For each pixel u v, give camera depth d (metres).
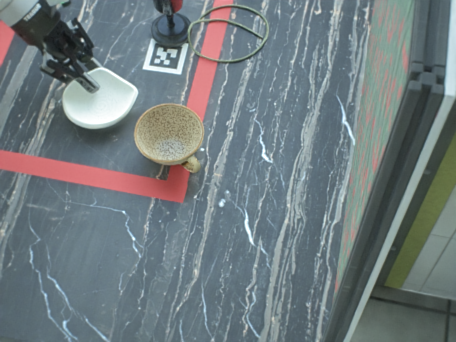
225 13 1.396
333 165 1.237
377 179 0.524
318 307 1.119
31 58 1.349
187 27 1.359
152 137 1.243
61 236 1.179
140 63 1.342
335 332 0.813
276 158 1.245
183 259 1.158
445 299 2.013
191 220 1.190
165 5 1.271
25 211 1.200
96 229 1.184
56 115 1.289
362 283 0.673
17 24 1.201
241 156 1.247
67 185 1.223
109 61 1.344
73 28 1.292
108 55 1.351
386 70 0.855
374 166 0.800
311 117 1.283
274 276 1.144
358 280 0.679
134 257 1.160
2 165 1.241
